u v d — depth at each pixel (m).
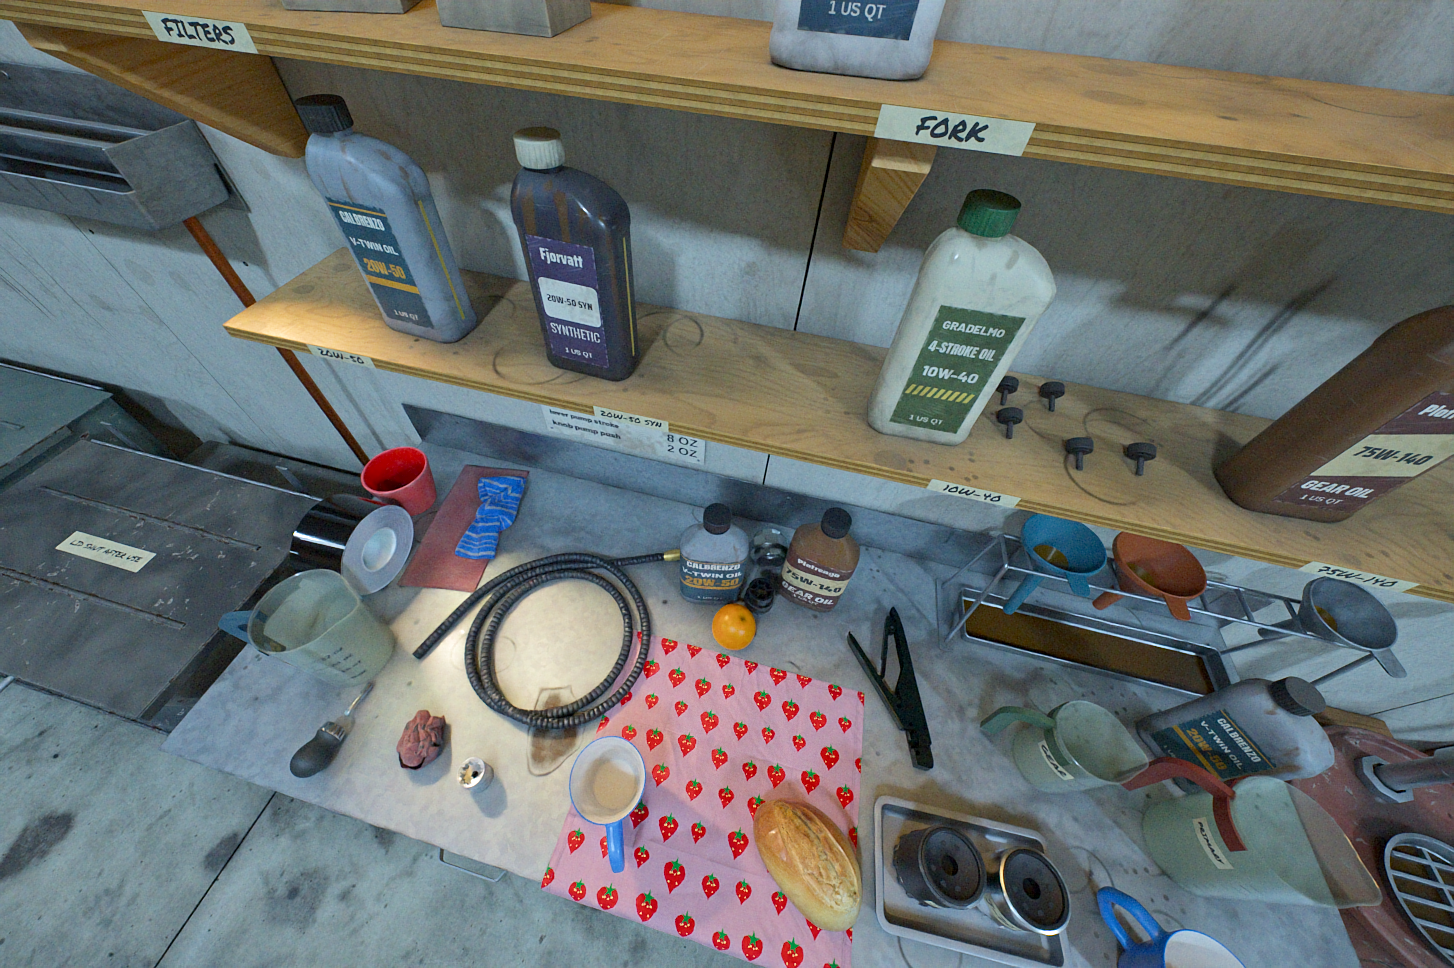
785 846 0.596
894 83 0.321
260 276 0.832
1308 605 0.634
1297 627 0.657
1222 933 0.620
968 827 0.670
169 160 0.633
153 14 0.358
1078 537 0.696
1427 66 0.367
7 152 0.753
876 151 0.329
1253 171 0.275
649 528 0.959
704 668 0.796
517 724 0.733
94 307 1.020
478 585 0.869
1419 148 0.282
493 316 0.644
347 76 0.561
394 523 0.843
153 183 0.623
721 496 0.954
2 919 1.216
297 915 1.244
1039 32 0.403
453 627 0.820
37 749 1.442
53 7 0.373
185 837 1.331
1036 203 0.489
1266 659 0.919
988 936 0.605
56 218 0.852
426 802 0.668
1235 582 0.796
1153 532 0.484
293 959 1.195
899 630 0.827
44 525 0.899
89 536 0.888
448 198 0.641
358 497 0.829
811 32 0.312
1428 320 0.372
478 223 0.657
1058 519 0.707
